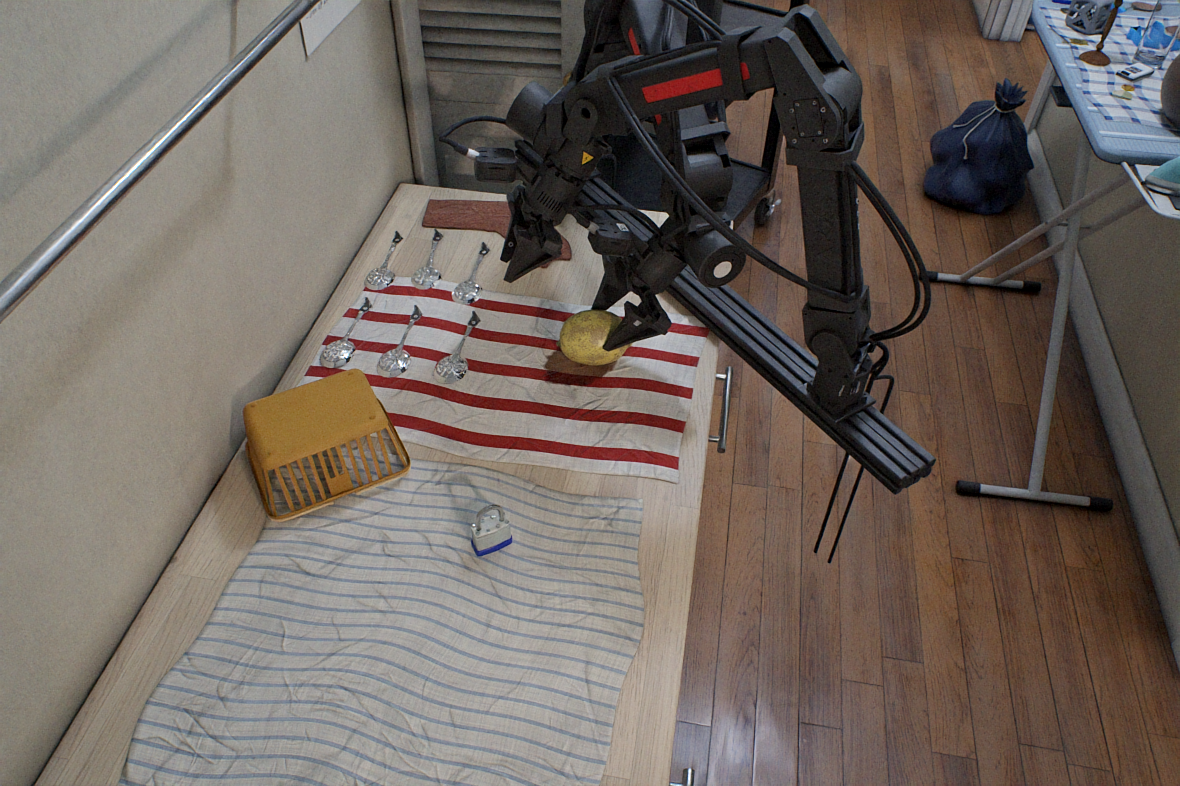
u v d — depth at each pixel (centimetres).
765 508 211.3
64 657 82.8
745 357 120.5
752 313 123.8
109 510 86.4
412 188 149.9
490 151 106.4
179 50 87.5
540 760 82.6
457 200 147.0
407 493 104.2
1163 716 176.6
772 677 181.0
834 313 100.6
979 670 182.9
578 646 90.8
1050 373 210.3
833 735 172.8
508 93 154.8
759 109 348.9
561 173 105.7
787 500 213.1
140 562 92.6
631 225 138.0
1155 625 191.0
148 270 87.3
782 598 194.1
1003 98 280.5
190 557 97.6
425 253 137.2
